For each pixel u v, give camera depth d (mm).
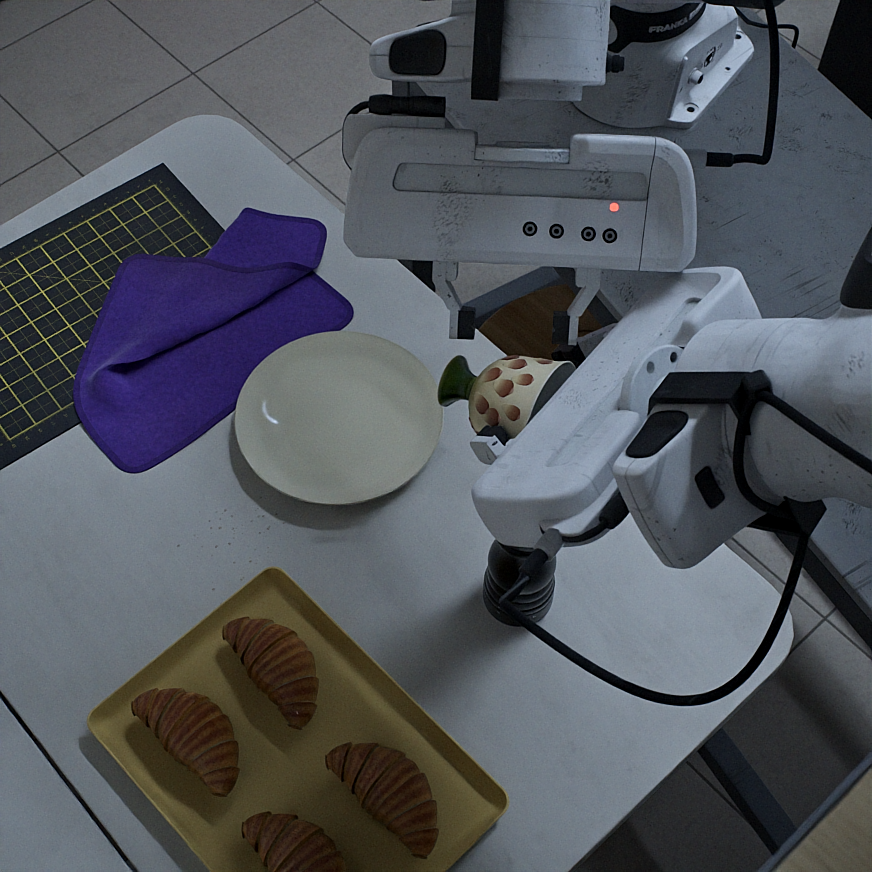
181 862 929
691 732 980
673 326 714
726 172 1362
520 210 729
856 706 1763
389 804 913
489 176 729
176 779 960
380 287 1212
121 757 962
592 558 1059
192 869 926
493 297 1969
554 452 667
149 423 1129
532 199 728
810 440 571
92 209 1261
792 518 617
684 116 1393
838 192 1347
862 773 324
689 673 1006
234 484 1098
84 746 975
